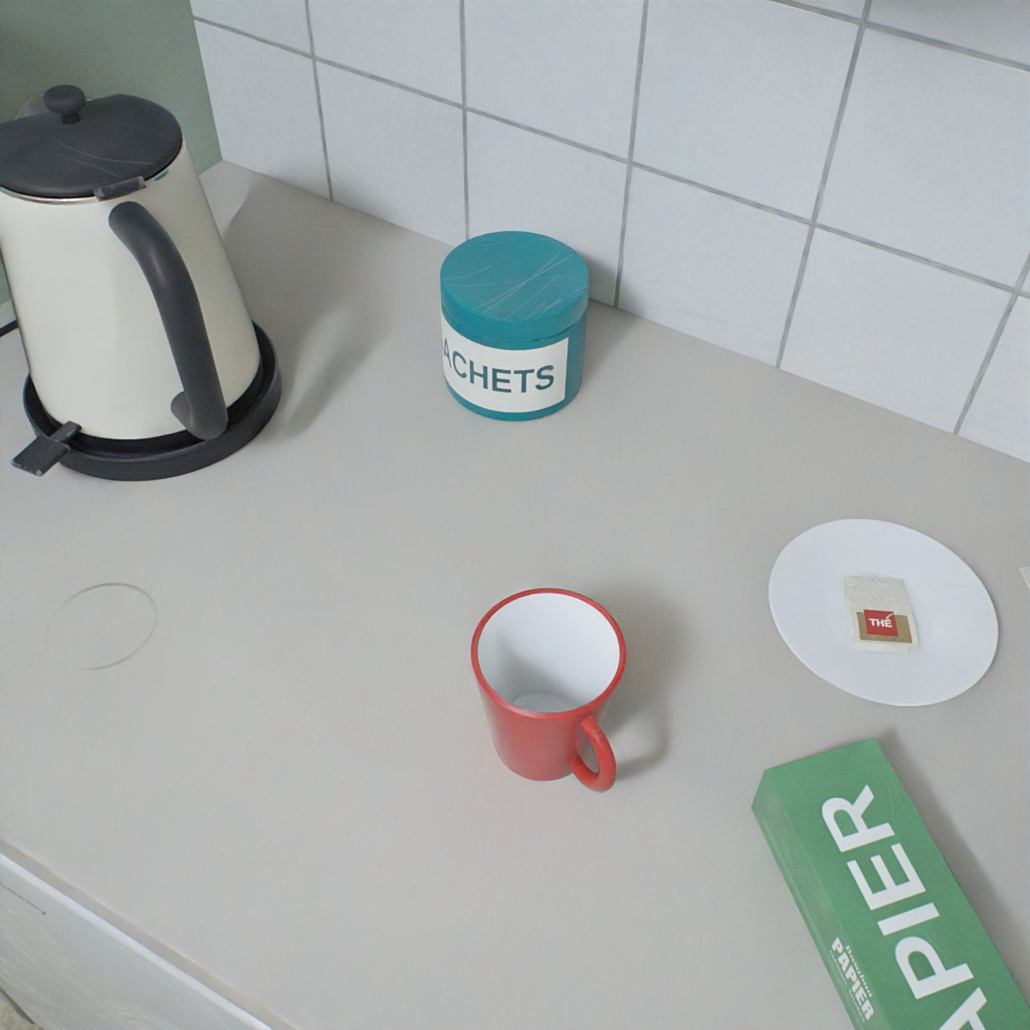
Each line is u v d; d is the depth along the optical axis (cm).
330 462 79.6
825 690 68.9
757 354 90.1
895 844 57.3
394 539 75.0
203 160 103.9
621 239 89.2
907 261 78.1
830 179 76.9
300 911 57.4
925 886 55.9
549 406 83.5
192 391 67.8
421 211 97.9
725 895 59.5
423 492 78.1
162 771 62.3
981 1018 51.6
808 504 79.7
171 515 75.2
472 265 80.5
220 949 55.9
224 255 75.2
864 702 68.4
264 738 64.1
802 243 81.3
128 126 67.6
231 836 60.0
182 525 74.7
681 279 88.9
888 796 59.2
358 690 66.7
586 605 61.1
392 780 62.8
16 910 74.4
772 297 85.7
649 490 79.7
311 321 90.3
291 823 60.7
